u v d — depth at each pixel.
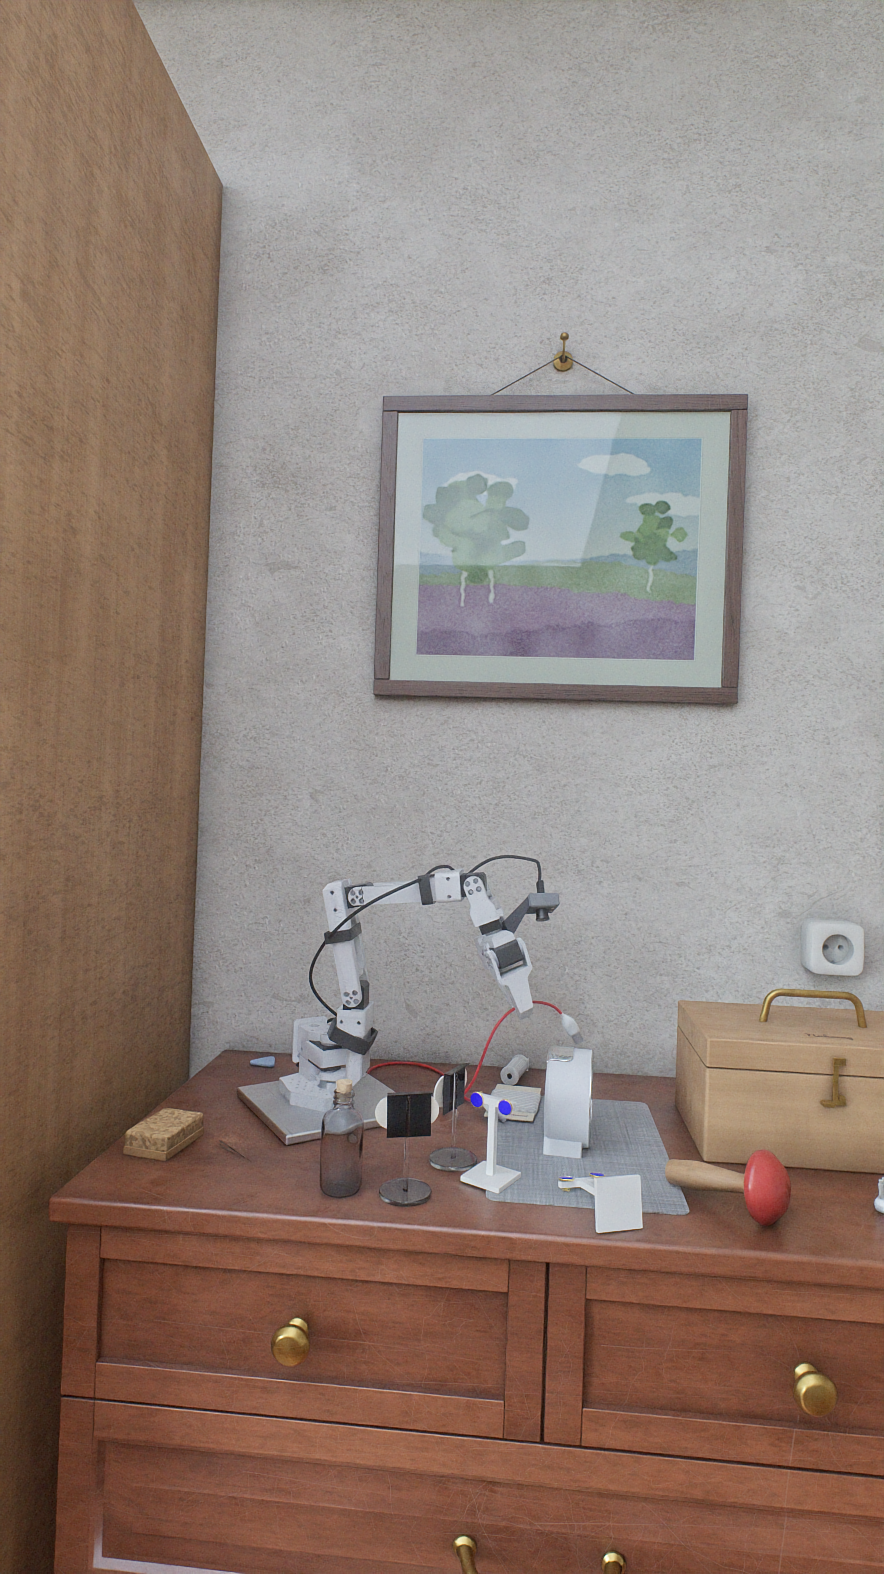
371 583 1.201
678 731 1.162
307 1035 1.013
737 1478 0.716
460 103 1.201
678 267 1.171
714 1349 0.727
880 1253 0.712
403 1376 0.749
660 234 1.174
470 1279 0.738
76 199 0.843
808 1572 0.711
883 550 1.142
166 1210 0.750
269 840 1.208
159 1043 1.107
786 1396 0.721
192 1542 0.758
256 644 1.214
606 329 1.178
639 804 1.165
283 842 1.206
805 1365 0.710
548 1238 0.721
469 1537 0.733
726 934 1.152
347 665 1.202
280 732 1.209
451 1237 0.728
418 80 1.207
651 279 1.174
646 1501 0.730
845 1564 0.709
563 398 1.160
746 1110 0.878
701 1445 0.719
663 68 1.177
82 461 0.871
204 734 1.219
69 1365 0.767
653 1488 0.722
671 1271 0.712
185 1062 1.197
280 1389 0.751
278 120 1.223
